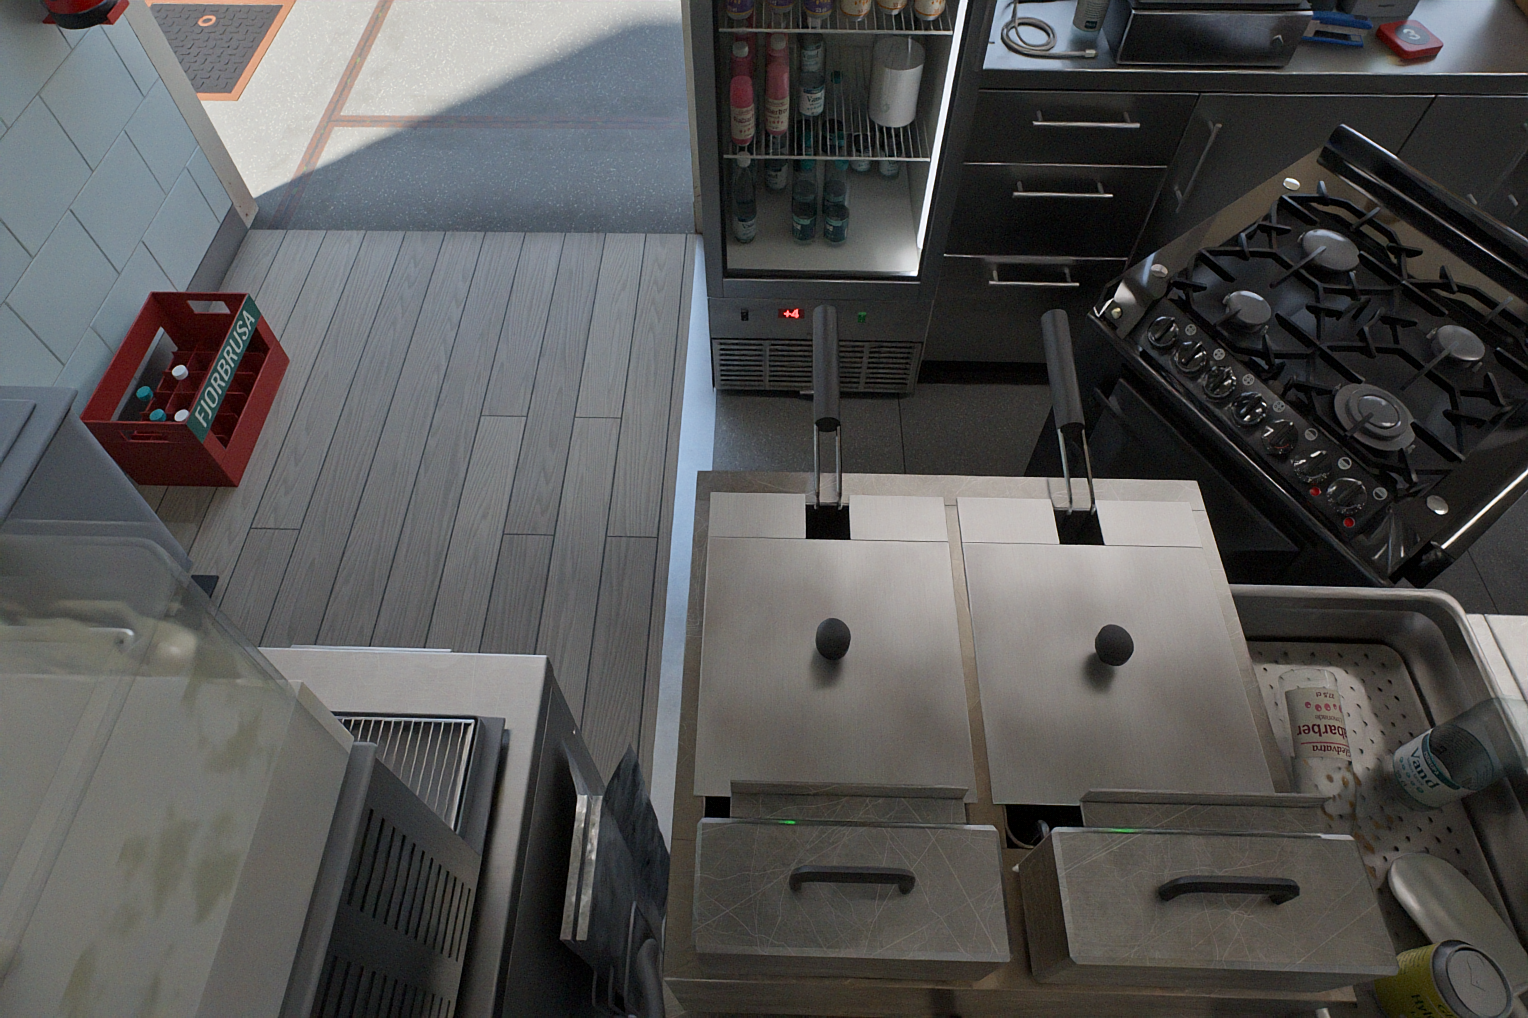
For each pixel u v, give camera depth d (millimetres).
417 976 721
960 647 784
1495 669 1049
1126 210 1924
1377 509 1205
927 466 2274
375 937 641
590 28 3430
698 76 1652
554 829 1063
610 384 2431
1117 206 1916
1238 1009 696
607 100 3165
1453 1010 755
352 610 2058
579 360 2480
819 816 605
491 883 887
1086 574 823
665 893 1623
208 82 3244
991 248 2019
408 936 701
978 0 1524
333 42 3389
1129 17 1617
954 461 2283
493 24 3452
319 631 2030
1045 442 1723
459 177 2932
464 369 2465
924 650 782
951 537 849
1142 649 782
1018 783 718
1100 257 2035
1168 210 1920
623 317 2571
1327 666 1036
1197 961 556
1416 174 1510
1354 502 1207
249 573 2113
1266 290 1441
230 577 2108
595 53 3333
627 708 1926
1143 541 842
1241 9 1600
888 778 721
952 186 1830
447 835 785
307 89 3218
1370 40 1719
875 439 2323
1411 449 1251
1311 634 1049
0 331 1904
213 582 2055
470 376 2451
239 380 2343
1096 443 1558
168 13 3509
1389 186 1550
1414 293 1372
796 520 857
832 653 751
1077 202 1911
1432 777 897
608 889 1075
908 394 2406
